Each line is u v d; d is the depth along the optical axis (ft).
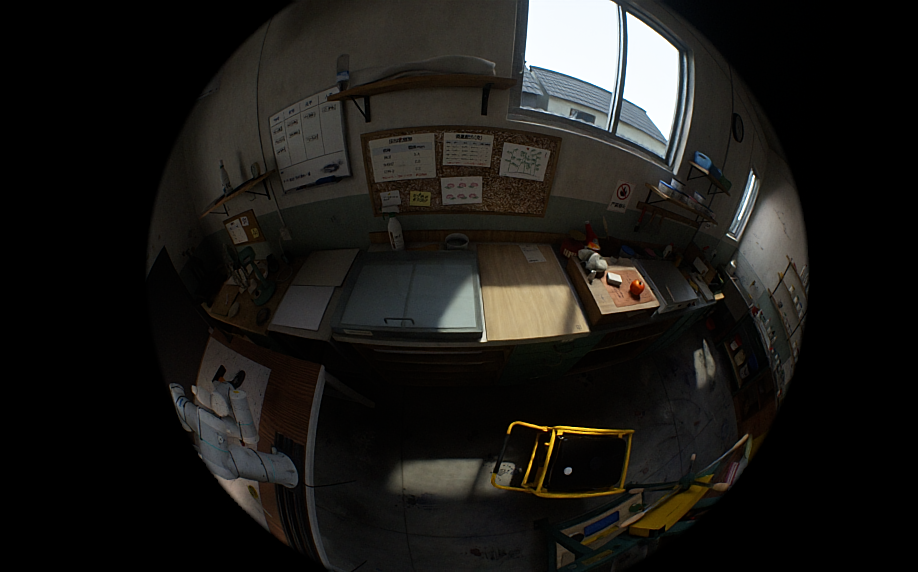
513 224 3.601
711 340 4.881
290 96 1.356
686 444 2.270
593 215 3.500
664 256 3.891
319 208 2.948
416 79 1.420
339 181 2.536
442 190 3.020
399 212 3.203
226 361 1.518
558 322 2.553
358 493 2.078
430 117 2.237
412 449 3.201
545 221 3.581
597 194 3.180
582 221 3.596
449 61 1.386
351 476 2.367
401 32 1.178
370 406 3.556
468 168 2.800
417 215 3.339
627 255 3.639
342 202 2.964
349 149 2.358
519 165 2.795
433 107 2.136
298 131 1.833
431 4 0.848
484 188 3.048
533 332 2.436
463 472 2.924
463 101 2.111
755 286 2.935
